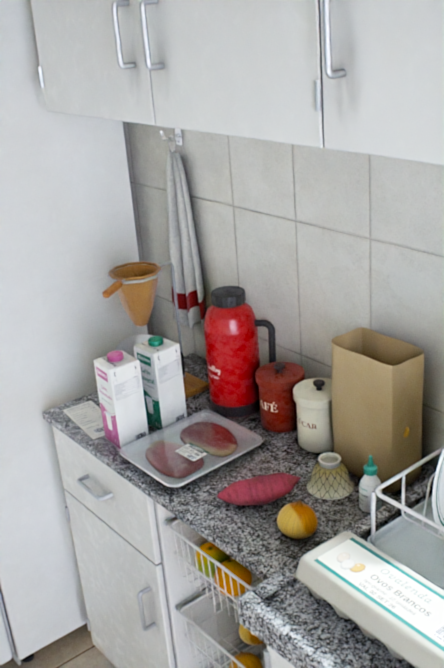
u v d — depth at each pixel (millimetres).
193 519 1458
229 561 1591
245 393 1764
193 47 1244
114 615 1958
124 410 1670
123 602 1884
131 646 1933
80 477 1801
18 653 2166
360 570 1093
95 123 1896
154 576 1696
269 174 1678
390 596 1043
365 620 1036
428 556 1203
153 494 1546
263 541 1386
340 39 1012
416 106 953
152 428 1772
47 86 1647
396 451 1451
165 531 1649
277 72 1118
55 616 2212
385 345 1512
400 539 1245
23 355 1939
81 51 1503
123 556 1796
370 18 966
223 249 1883
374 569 1093
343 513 1440
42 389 1997
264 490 1455
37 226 1873
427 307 1452
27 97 1775
